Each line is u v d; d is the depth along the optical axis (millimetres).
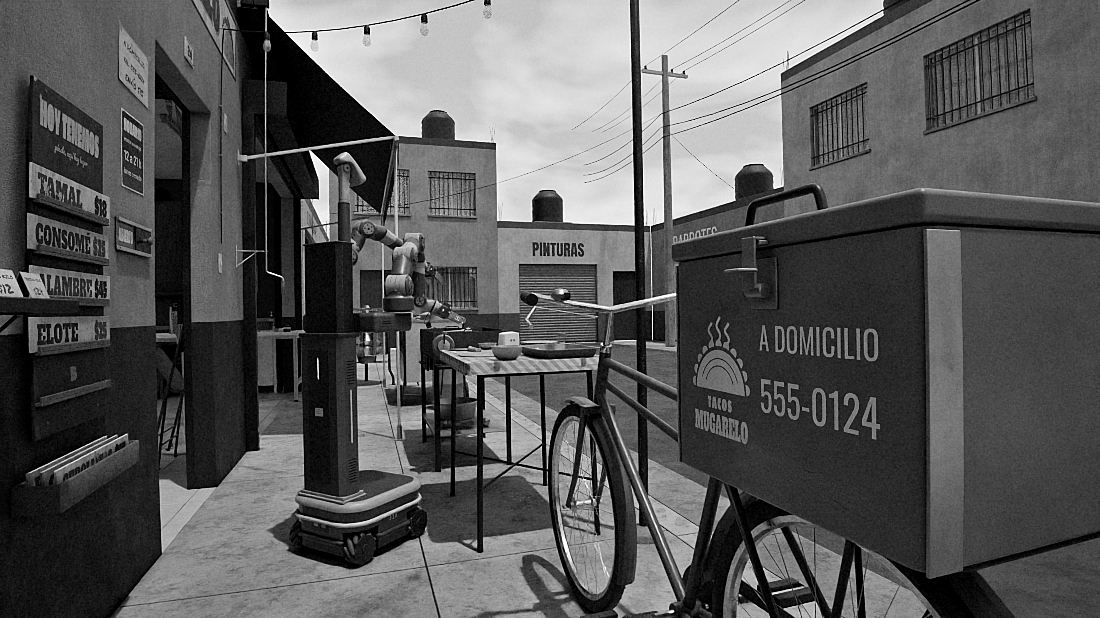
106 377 1873
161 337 5999
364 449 4133
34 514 1339
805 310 651
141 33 2190
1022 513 548
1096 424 586
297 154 5235
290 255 7185
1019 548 547
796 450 667
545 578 2100
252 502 2980
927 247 508
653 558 2252
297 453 4031
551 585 2045
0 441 1297
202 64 3062
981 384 530
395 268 2426
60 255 1491
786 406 683
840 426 604
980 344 530
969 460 524
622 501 1597
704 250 833
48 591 1474
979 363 529
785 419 684
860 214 568
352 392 2274
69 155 1574
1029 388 552
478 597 1965
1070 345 572
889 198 536
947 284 515
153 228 2329
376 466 3672
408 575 2136
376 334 7669
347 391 2252
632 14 2468
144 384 2206
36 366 1398
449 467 3630
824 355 624
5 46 1324
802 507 658
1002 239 541
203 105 3126
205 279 3240
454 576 2125
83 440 1703
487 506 2893
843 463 600
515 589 2019
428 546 2403
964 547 522
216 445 3273
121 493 1964
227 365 3586
